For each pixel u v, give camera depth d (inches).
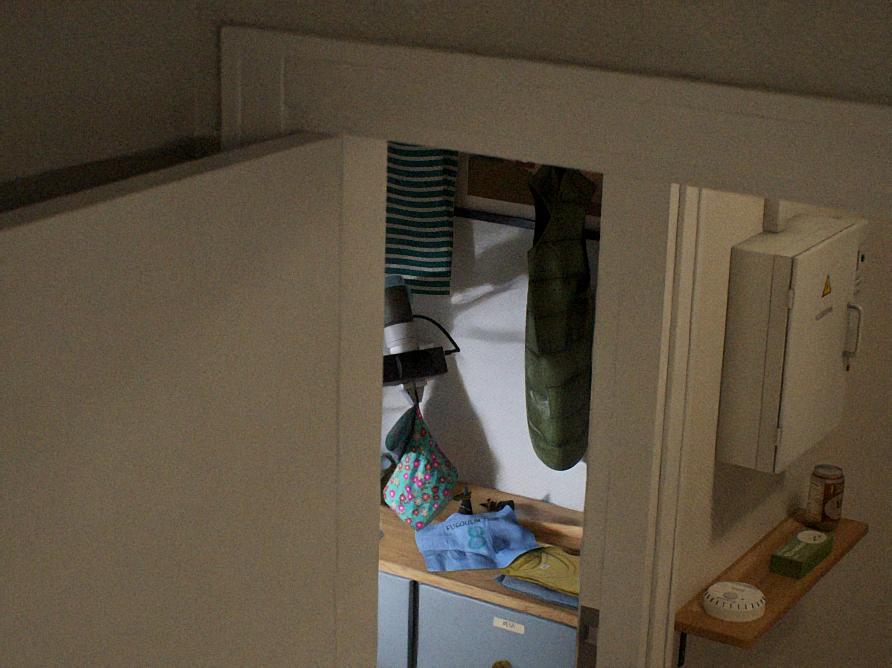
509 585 136.84
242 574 63.33
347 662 73.78
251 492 62.94
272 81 65.11
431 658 142.17
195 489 59.94
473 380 156.37
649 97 56.98
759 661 137.74
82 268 52.93
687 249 109.49
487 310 153.88
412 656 145.08
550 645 135.65
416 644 143.68
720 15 55.77
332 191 64.16
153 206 55.37
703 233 110.59
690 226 109.26
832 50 54.08
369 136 66.09
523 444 155.15
